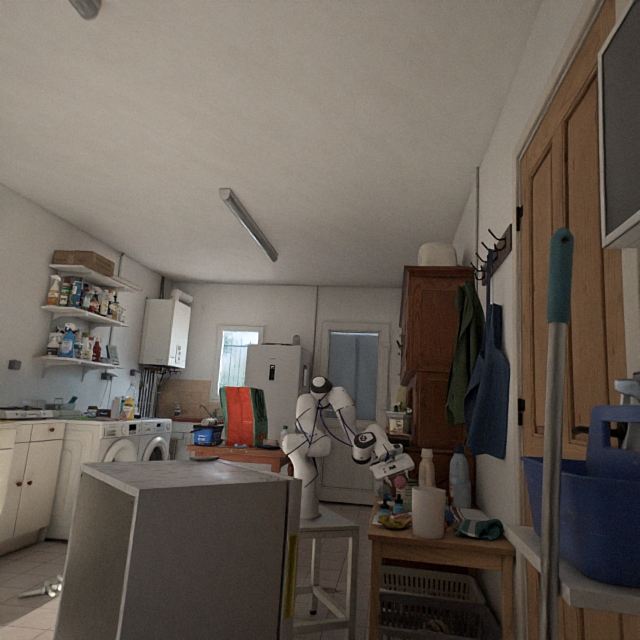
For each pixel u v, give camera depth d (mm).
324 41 2029
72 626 1291
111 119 2699
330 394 2674
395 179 3177
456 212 3641
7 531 3276
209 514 1202
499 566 1818
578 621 1260
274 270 5512
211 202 3724
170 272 5882
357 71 2192
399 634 1869
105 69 2295
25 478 3407
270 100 2435
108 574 1163
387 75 2207
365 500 5559
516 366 1850
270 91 2367
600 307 1172
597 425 792
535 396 1668
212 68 2233
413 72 2179
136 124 2730
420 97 2346
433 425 2824
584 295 1271
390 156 2896
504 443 2040
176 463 1568
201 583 1175
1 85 2478
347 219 3894
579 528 601
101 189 3622
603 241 887
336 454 5711
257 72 2239
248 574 1252
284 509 1336
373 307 5959
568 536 638
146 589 1097
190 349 6182
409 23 1913
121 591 1089
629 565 572
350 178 3199
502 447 2045
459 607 2160
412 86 2271
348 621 2248
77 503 1434
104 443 3809
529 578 1678
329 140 2762
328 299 6053
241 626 1228
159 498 1132
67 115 2693
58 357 3938
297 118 2571
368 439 2449
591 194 1253
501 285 2233
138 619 1082
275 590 1296
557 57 1571
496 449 2063
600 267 1184
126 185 3524
